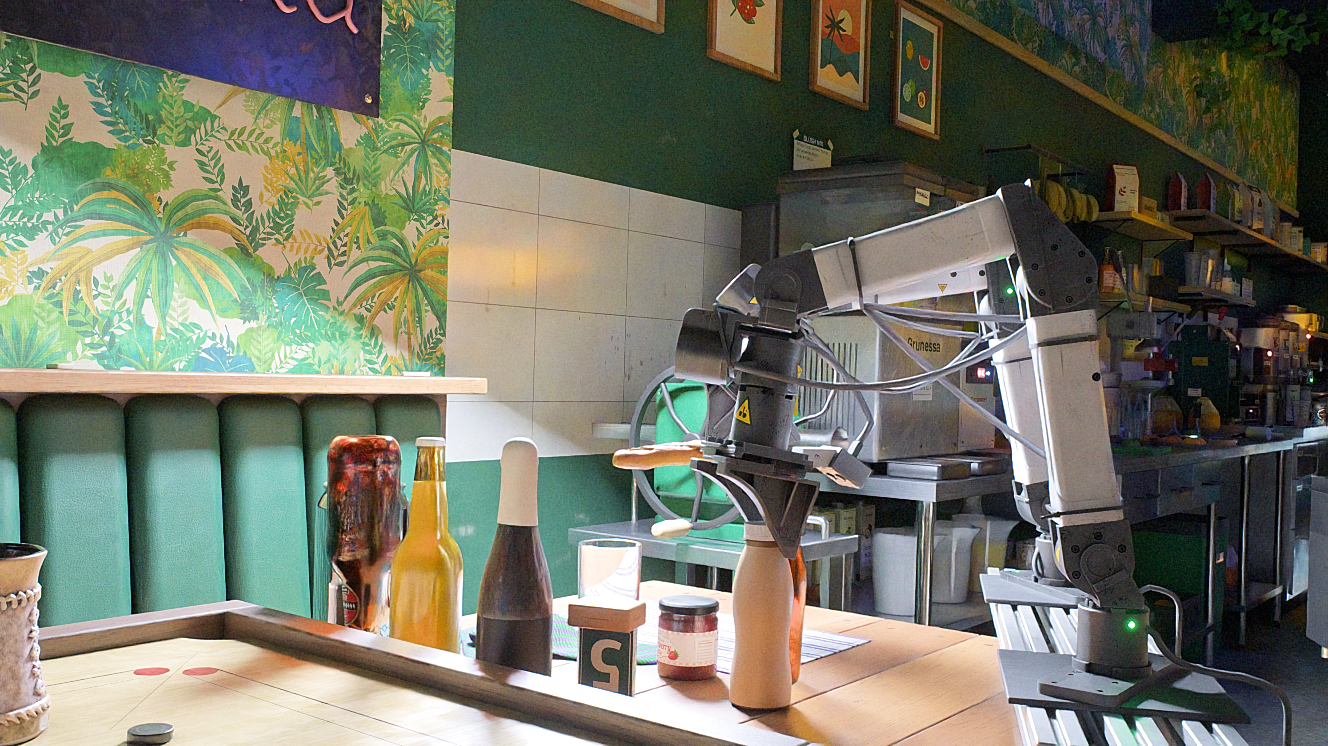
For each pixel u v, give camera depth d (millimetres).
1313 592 2233
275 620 1169
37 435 1676
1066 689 1054
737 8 3125
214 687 998
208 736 868
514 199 2528
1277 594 5454
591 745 873
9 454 1643
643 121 2853
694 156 3014
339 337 2191
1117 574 1085
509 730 904
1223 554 4838
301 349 2128
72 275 1810
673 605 1261
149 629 1150
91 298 1833
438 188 2365
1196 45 6498
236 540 1904
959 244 1127
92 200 1830
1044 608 1585
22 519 1672
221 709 936
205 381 1793
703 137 3041
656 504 2402
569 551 2691
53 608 1667
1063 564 1106
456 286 2408
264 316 2068
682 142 2974
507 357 2524
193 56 1923
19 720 836
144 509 1789
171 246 1932
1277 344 6706
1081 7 5117
